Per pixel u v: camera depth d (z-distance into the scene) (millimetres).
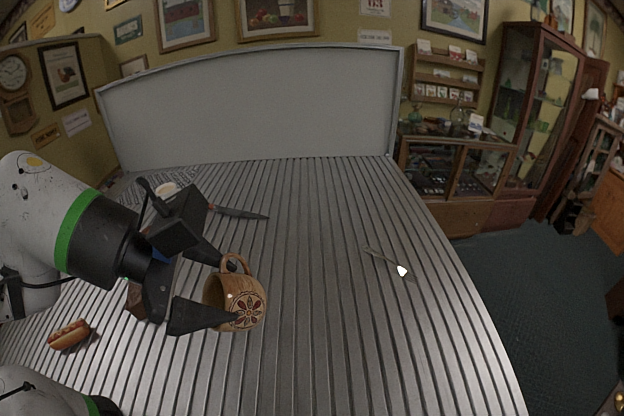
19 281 106
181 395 295
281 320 462
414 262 563
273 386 331
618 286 698
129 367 317
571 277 1148
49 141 813
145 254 197
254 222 727
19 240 102
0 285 81
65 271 138
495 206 1559
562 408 423
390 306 465
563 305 982
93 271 150
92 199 165
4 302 88
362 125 1026
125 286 498
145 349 361
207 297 307
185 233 174
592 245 1346
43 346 272
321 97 946
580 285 1049
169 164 1117
